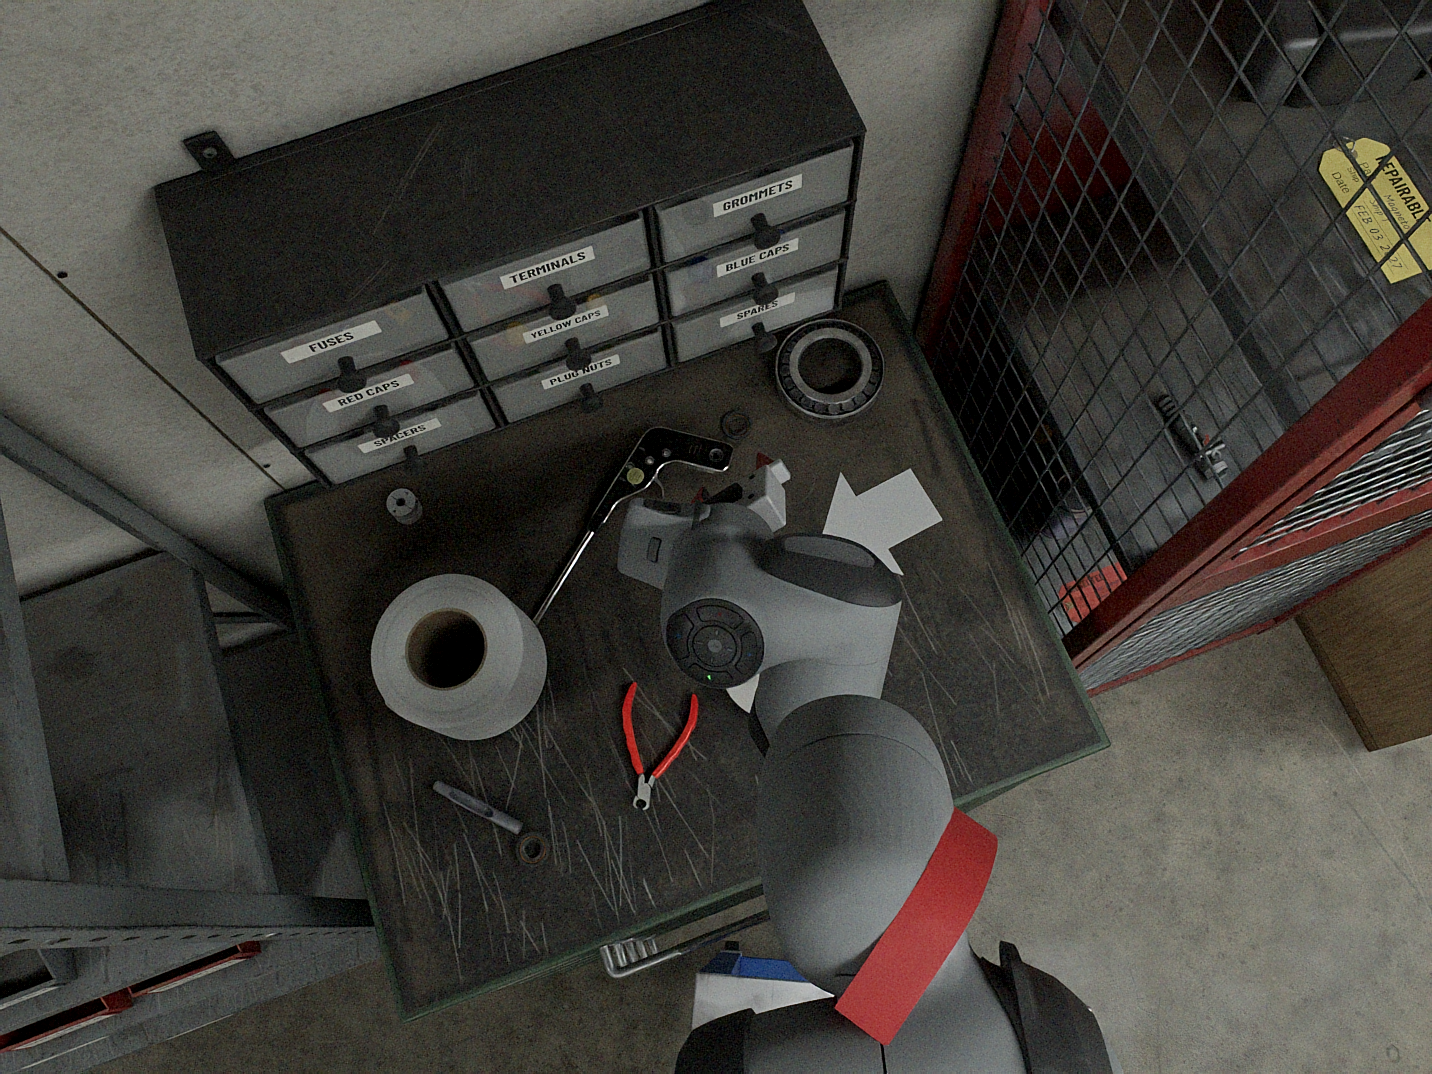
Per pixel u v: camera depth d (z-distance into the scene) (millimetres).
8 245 858
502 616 1164
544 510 1319
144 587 1328
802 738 652
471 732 1185
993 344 1674
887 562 1283
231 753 1265
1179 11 969
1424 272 662
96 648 1308
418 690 1150
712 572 846
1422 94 935
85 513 1238
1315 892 2043
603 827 1206
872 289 1396
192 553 1341
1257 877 2054
